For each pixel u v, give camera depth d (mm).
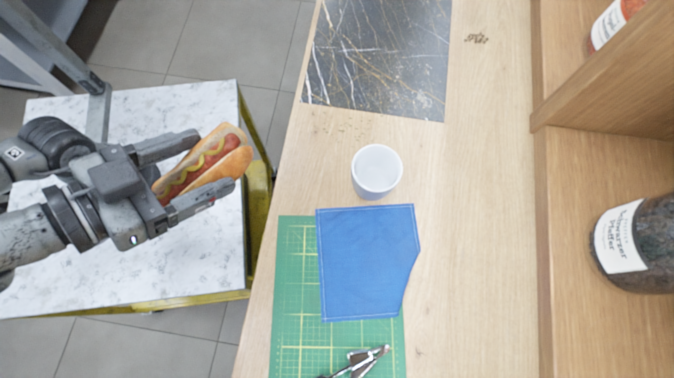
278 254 605
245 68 1804
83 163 334
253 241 1297
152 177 785
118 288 751
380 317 568
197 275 760
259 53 1834
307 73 726
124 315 1422
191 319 1418
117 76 1787
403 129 686
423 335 567
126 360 1369
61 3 1638
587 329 310
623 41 273
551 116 362
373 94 710
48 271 762
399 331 566
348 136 681
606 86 308
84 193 311
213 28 1886
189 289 751
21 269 763
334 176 655
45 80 1465
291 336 564
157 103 897
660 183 354
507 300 585
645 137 370
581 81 318
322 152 670
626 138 370
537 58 416
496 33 761
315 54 741
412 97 708
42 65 1528
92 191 324
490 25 768
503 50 747
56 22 1603
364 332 566
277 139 1676
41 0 1644
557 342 307
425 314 577
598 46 379
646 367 300
